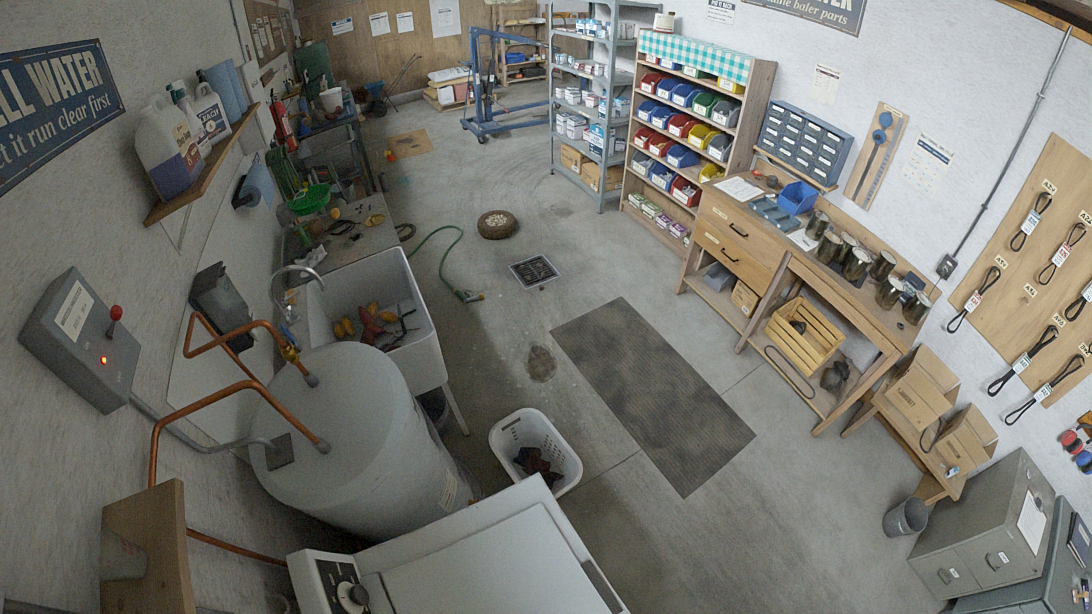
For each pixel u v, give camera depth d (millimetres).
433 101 5630
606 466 1813
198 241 845
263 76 1929
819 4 1251
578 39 6837
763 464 1767
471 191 3628
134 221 514
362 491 679
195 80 877
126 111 465
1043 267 725
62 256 276
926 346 1409
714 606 1290
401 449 767
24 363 172
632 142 2839
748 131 1964
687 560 1461
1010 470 878
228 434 713
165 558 230
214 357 780
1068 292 620
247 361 985
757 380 2140
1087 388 550
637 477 1768
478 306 2564
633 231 3160
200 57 909
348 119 3041
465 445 1886
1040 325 779
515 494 880
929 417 1292
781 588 1297
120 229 457
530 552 762
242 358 956
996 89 687
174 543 247
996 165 831
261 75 1932
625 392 2106
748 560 1424
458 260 2896
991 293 1016
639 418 1992
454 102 5497
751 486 1689
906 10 879
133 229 508
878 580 1194
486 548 766
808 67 1526
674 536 1548
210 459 594
